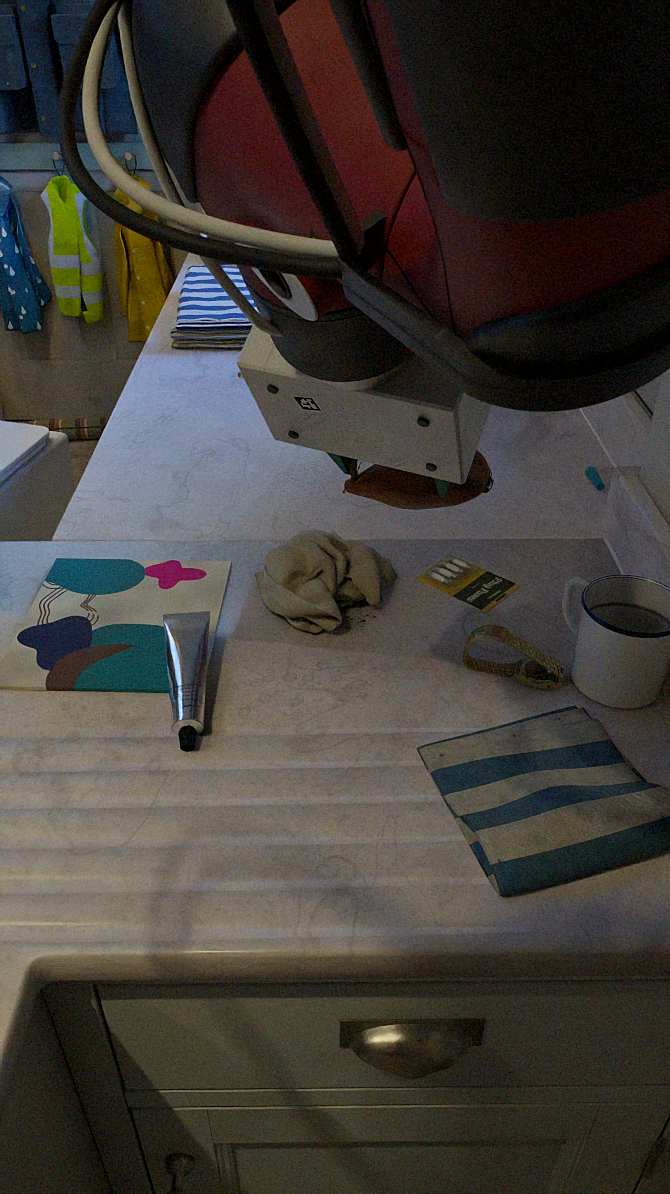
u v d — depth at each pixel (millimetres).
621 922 554
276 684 740
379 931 550
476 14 108
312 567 796
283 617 818
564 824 585
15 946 540
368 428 447
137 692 732
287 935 549
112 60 2547
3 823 619
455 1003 598
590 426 1162
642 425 988
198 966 543
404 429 435
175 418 1187
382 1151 750
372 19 128
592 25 107
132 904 565
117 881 582
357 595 817
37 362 3256
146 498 1005
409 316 214
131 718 706
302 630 797
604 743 671
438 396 405
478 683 741
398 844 604
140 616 812
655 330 195
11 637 793
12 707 717
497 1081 662
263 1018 607
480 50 113
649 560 808
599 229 152
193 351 1399
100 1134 707
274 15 172
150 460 1084
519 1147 748
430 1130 708
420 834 611
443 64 118
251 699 725
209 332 1398
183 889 577
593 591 726
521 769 646
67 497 2173
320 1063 644
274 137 241
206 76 245
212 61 241
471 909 562
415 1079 659
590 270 165
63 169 2826
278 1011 602
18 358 3246
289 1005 597
